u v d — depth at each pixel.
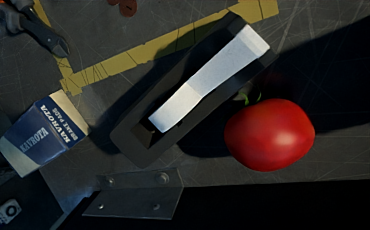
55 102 0.302
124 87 0.274
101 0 0.239
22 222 1.959
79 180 0.398
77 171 0.389
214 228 0.222
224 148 0.252
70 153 0.376
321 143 0.208
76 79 0.300
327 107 0.193
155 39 0.232
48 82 0.326
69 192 0.429
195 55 0.188
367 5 0.156
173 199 0.282
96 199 0.356
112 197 0.342
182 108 0.188
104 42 0.259
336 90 0.185
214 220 0.231
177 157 0.286
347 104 0.186
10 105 0.390
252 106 0.178
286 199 0.218
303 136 0.160
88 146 0.349
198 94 0.191
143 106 0.218
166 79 0.205
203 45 0.179
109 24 0.247
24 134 0.316
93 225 0.304
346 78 0.179
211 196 0.264
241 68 0.156
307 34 0.178
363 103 0.181
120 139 0.231
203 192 0.276
